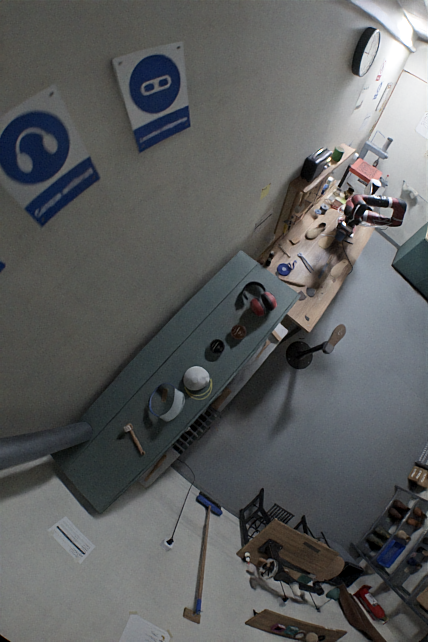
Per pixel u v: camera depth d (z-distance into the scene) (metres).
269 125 0.603
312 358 2.411
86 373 0.767
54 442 0.597
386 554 1.175
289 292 1.119
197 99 0.352
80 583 0.349
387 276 2.806
